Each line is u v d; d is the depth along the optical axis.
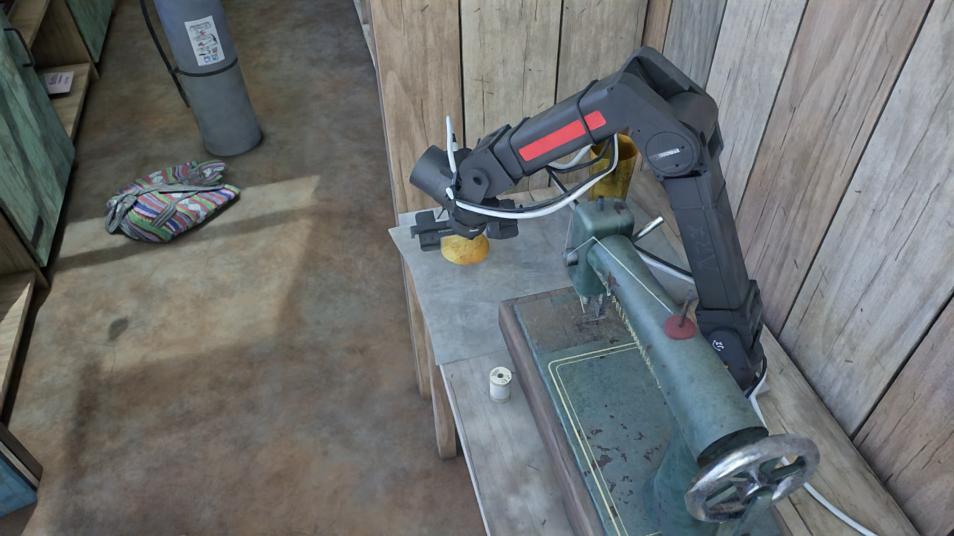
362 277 2.103
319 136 2.643
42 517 1.568
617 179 1.040
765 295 1.000
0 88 1.982
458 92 1.186
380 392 1.803
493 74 1.179
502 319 0.955
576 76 1.225
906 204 0.715
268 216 2.310
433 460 1.662
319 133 2.658
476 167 0.846
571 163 0.850
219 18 2.259
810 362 0.925
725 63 0.984
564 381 0.852
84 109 2.794
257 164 2.518
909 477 0.790
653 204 1.191
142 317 1.995
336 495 1.600
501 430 0.875
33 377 1.847
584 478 0.761
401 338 1.931
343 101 2.821
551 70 1.204
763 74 0.905
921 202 0.696
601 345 0.892
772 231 0.953
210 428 1.730
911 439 0.775
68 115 2.607
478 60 1.153
